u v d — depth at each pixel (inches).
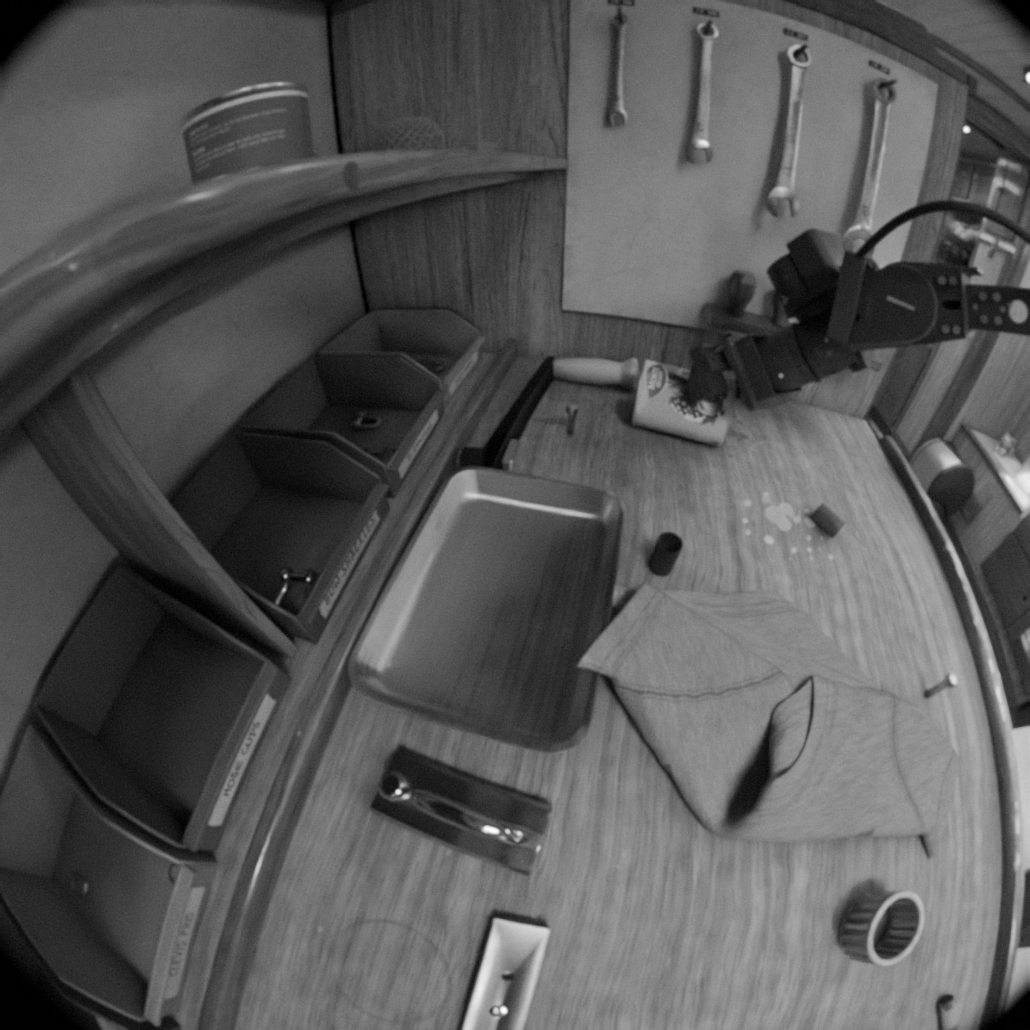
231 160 5.13
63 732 5.46
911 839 5.80
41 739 4.70
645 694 8.98
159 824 5.34
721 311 16.98
